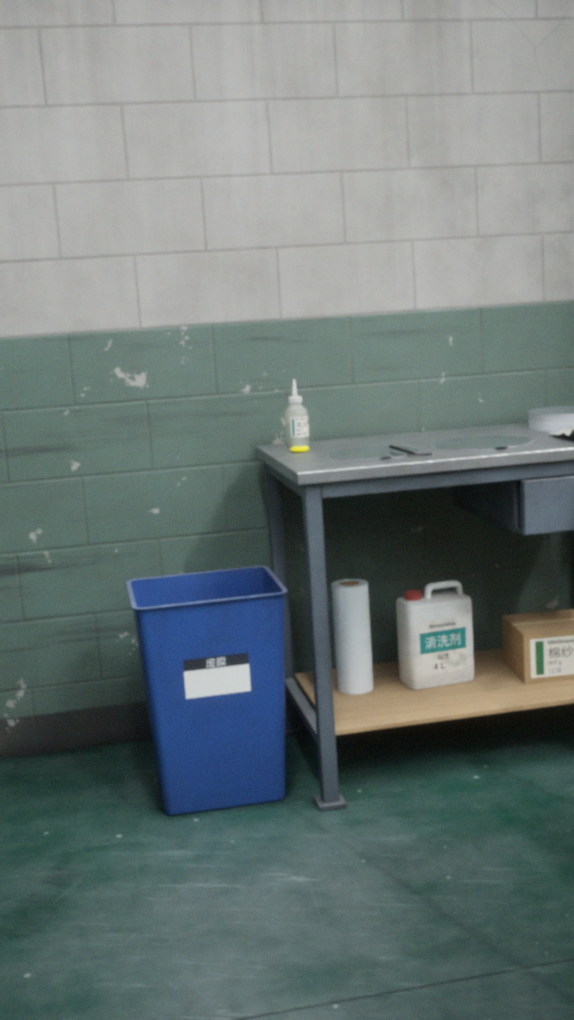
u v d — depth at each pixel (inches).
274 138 122.83
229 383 126.12
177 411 125.48
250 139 122.34
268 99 122.05
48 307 121.00
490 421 132.88
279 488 125.11
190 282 123.51
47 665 127.15
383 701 118.00
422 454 108.94
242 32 120.41
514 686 120.00
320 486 104.81
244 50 120.74
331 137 124.01
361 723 112.19
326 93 123.15
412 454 109.07
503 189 128.74
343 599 119.05
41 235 119.69
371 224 126.41
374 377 129.28
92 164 119.56
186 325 124.17
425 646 120.07
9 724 127.37
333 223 125.56
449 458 106.41
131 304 122.65
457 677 121.73
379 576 133.24
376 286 127.64
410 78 124.68
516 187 129.00
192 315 124.12
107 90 118.67
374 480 105.74
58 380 122.41
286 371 127.17
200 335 124.64
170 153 120.94
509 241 129.85
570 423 121.06
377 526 132.20
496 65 126.32
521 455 107.38
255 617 107.66
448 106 126.00
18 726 127.61
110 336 122.75
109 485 125.30
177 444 126.06
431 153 126.46
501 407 132.87
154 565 127.73
